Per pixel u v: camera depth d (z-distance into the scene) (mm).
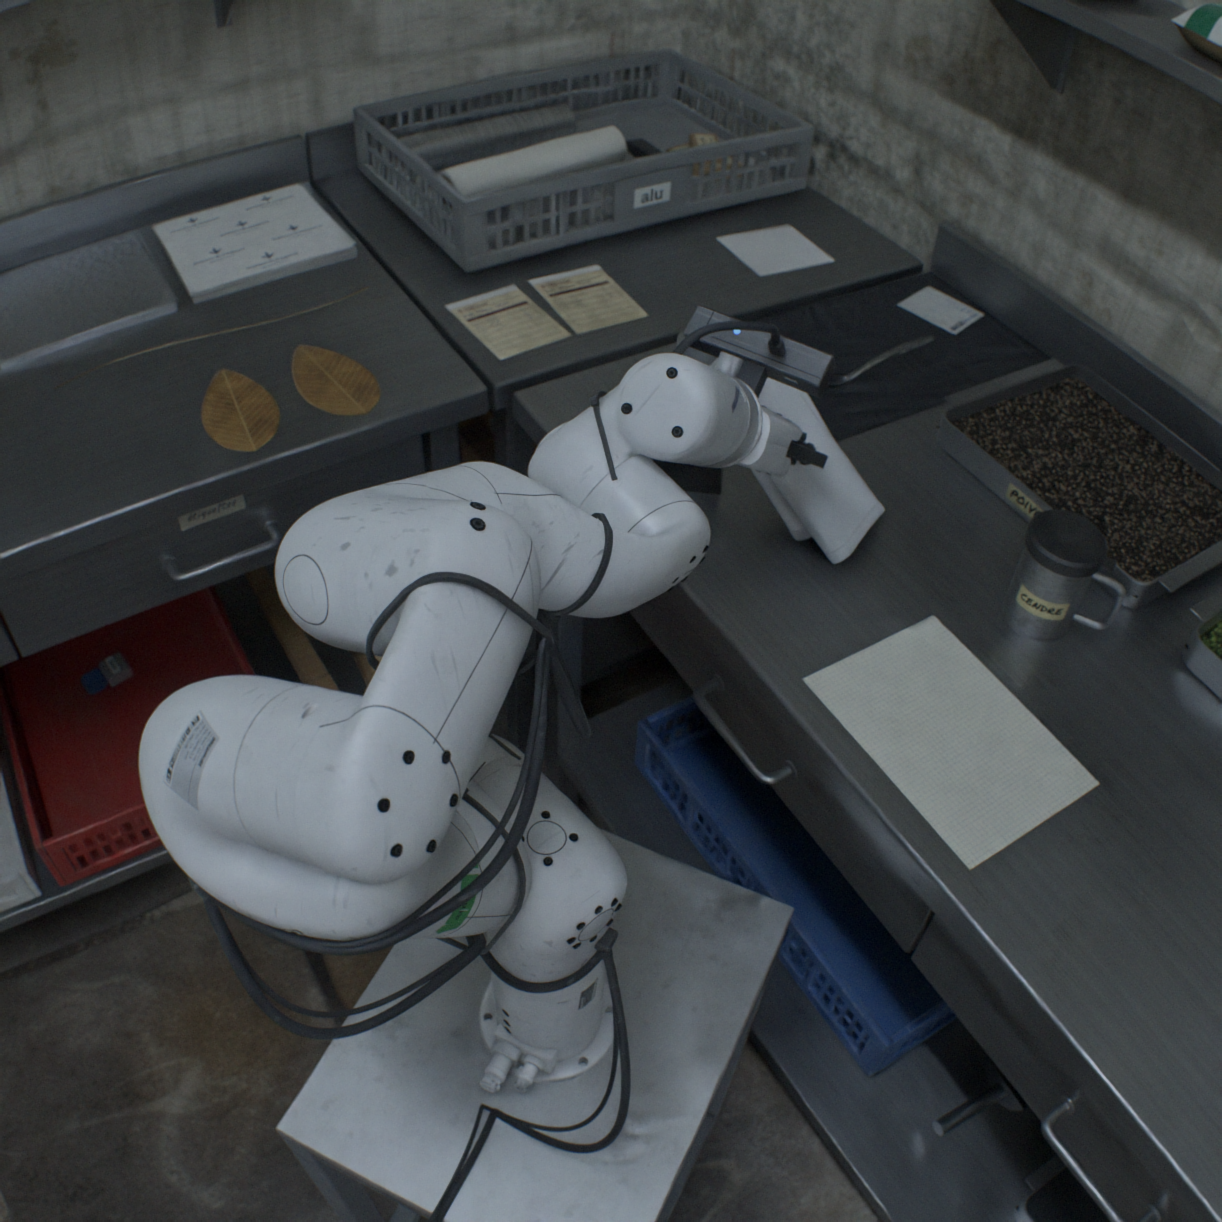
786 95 1748
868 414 1327
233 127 1614
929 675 1048
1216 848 918
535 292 1489
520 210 1597
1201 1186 706
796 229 1649
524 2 1721
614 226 1580
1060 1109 874
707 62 1891
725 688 1191
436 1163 897
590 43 1837
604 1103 816
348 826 479
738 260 1572
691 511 780
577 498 787
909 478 1249
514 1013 894
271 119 1640
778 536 1173
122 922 1774
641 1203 880
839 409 1331
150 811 556
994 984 868
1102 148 1259
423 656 507
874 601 1113
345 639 575
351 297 1470
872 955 1539
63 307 1432
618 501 775
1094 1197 820
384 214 1639
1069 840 924
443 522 539
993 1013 943
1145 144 1200
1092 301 1372
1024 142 1365
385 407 1303
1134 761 984
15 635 1231
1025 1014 841
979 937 866
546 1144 913
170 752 534
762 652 1062
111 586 1265
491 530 547
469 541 536
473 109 1780
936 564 1154
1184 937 857
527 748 581
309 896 578
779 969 1537
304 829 488
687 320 1454
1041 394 1351
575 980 811
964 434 1245
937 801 950
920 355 1423
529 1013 879
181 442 1250
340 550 557
